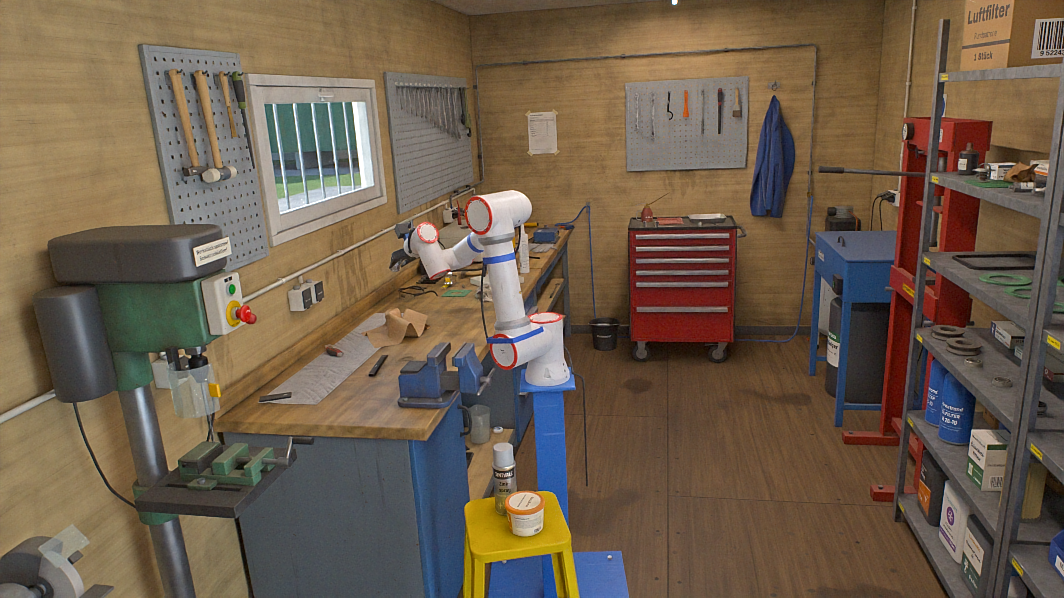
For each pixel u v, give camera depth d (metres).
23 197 1.548
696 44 4.846
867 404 3.756
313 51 2.840
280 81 2.572
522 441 3.846
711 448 3.655
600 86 5.040
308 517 2.234
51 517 1.618
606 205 5.264
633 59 4.949
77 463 1.693
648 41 4.899
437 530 2.305
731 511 3.094
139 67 1.894
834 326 4.077
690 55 4.873
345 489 2.177
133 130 1.874
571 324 5.571
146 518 1.742
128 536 1.855
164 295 1.543
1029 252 2.573
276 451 1.819
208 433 1.967
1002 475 2.225
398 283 3.667
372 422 2.102
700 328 4.719
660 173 5.128
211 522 2.199
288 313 2.656
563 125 5.163
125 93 1.845
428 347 2.734
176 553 1.801
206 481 1.661
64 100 1.655
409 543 2.188
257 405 2.270
